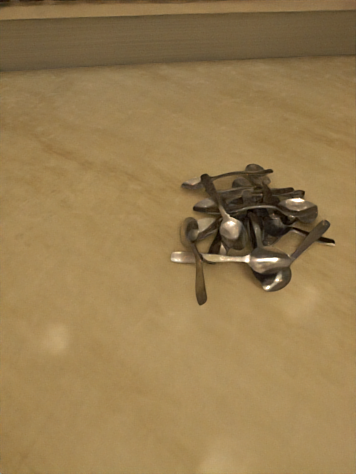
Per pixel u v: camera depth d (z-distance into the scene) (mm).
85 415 266
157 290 344
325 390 283
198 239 379
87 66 681
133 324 319
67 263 362
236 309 332
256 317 327
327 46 738
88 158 483
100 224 400
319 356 302
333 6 657
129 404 272
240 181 452
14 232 389
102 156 486
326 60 739
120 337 310
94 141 510
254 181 453
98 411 268
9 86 620
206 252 377
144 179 455
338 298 343
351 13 688
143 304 333
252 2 625
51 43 633
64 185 444
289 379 289
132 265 363
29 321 317
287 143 521
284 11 661
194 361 297
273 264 348
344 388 285
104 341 307
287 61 728
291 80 667
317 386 285
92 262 364
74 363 293
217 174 467
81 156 485
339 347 308
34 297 334
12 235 385
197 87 635
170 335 312
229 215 390
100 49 658
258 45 709
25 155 484
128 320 321
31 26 604
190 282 351
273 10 643
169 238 389
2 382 280
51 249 374
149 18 629
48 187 440
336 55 759
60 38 629
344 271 365
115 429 260
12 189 436
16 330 311
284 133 540
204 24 655
